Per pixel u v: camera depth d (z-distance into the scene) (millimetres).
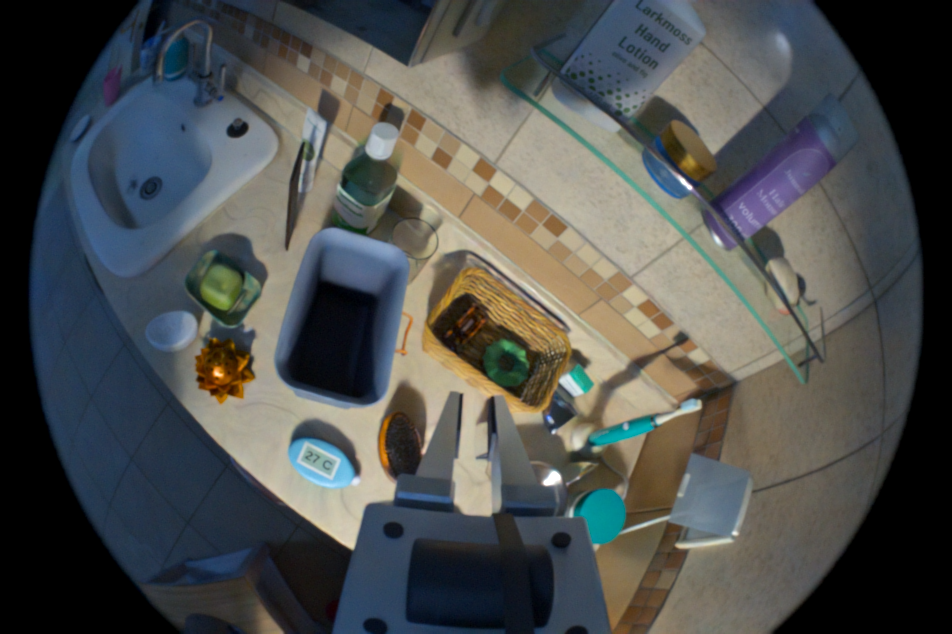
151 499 893
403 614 79
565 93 351
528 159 553
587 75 326
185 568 734
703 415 642
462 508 566
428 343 601
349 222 635
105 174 584
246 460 472
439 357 622
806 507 293
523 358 683
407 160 661
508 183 598
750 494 411
